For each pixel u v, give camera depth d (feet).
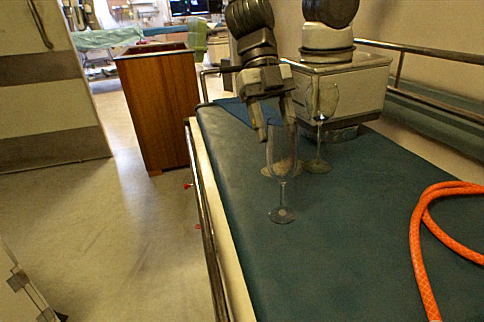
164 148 7.221
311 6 2.420
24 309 3.102
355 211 1.945
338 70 2.457
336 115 2.661
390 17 3.303
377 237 1.724
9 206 6.723
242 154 2.794
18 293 3.021
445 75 2.763
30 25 6.667
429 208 1.925
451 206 1.929
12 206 6.715
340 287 1.443
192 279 4.583
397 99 3.336
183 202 6.422
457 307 1.318
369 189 2.156
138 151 8.930
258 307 1.408
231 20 1.635
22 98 7.341
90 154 8.492
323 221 1.878
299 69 2.607
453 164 2.861
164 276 4.669
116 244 5.387
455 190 1.949
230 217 2.015
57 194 7.047
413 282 1.445
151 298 4.327
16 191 7.296
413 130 3.284
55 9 6.645
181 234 5.514
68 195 6.976
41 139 7.935
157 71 6.304
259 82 1.627
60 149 8.198
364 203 2.014
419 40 2.977
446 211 1.889
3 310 2.904
